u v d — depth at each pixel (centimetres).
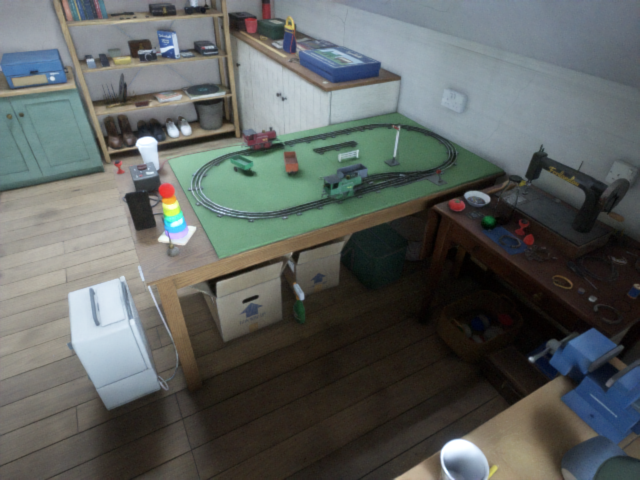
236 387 187.1
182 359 169.5
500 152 206.3
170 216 149.5
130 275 244.9
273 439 168.6
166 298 147.5
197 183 187.6
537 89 179.9
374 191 184.7
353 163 206.1
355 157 211.2
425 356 202.5
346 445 167.2
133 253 261.1
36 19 309.2
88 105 325.3
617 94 152.9
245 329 209.0
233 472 158.2
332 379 191.4
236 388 186.7
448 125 232.4
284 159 193.7
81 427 171.1
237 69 369.4
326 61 248.6
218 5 362.8
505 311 214.3
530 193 173.9
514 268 147.5
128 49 348.6
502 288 229.3
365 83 245.9
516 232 161.2
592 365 82.7
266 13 355.1
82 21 299.3
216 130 392.8
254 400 182.2
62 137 313.5
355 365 197.7
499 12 166.9
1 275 242.9
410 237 251.8
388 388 188.2
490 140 209.7
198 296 232.1
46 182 329.2
